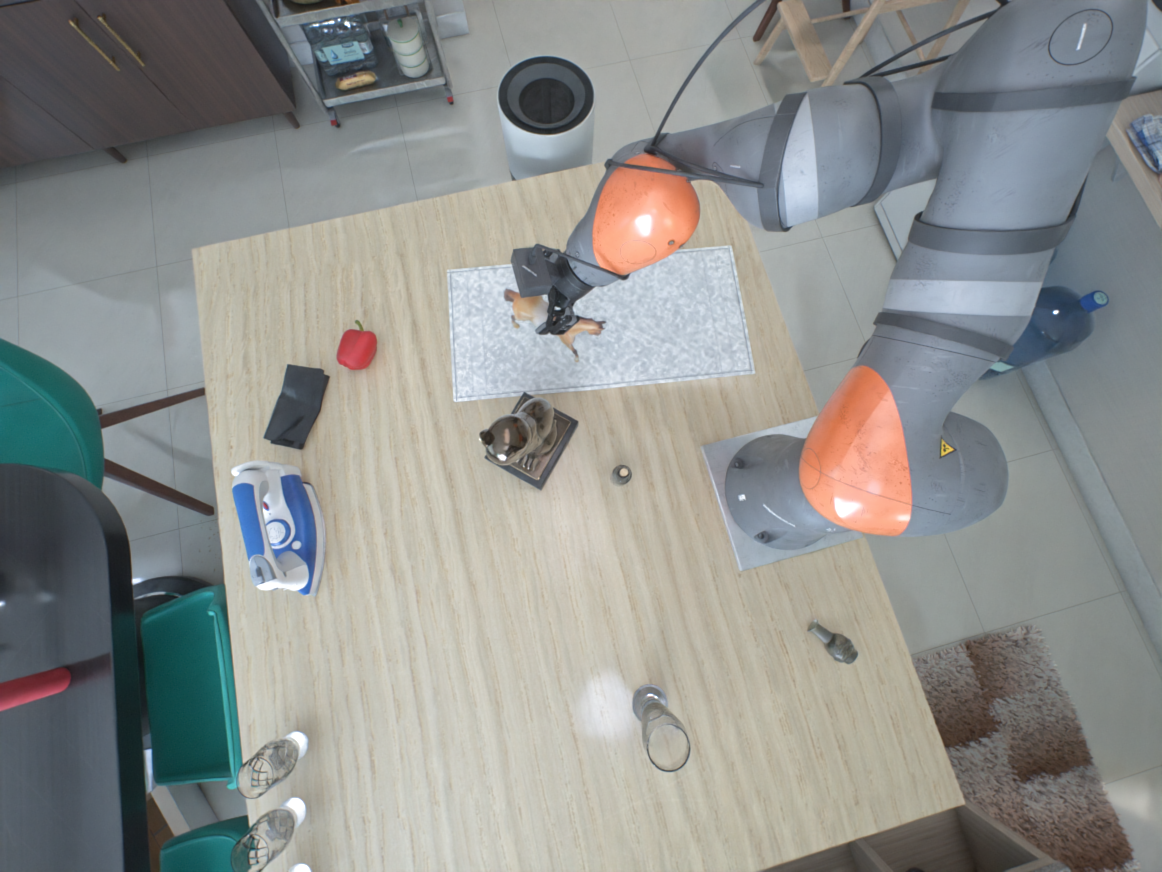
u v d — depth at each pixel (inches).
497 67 89.52
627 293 41.07
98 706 39.21
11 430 55.68
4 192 82.32
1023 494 73.89
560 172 43.72
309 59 88.25
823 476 22.15
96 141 77.11
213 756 48.58
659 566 36.44
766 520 33.40
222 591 43.25
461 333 40.05
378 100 87.54
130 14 62.66
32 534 42.01
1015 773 64.54
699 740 33.95
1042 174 15.62
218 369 39.23
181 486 72.16
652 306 40.84
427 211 42.65
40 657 39.92
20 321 77.37
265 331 39.99
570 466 37.97
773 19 92.97
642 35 91.65
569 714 34.17
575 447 38.31
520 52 90.34
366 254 41.65
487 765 33.40
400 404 38.84
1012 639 68.09
